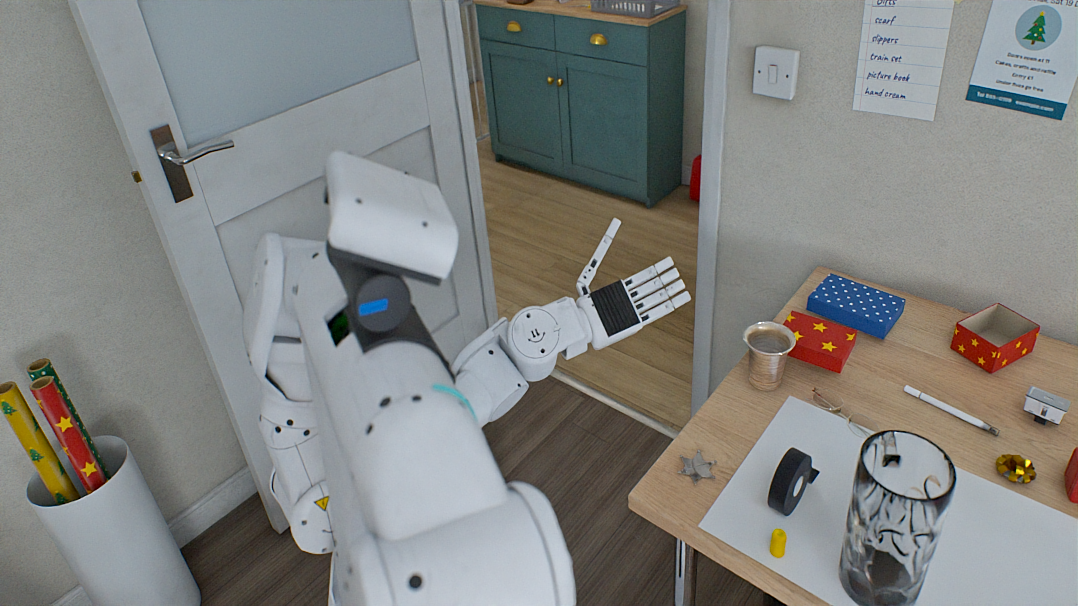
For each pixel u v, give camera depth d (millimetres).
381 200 527
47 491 1560
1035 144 1162
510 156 3898
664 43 3129
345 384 546
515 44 3530
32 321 1529
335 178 534
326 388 575
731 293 1707
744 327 1725
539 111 3619
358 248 514
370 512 475
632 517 1940
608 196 3569
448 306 2315
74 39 1451
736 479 1038
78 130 1501
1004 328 1262
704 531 969
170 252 1521
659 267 1109
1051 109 1125
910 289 1408
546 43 3387
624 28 3064
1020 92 1145
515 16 3444
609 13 3136
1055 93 1113
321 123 1734
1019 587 869
